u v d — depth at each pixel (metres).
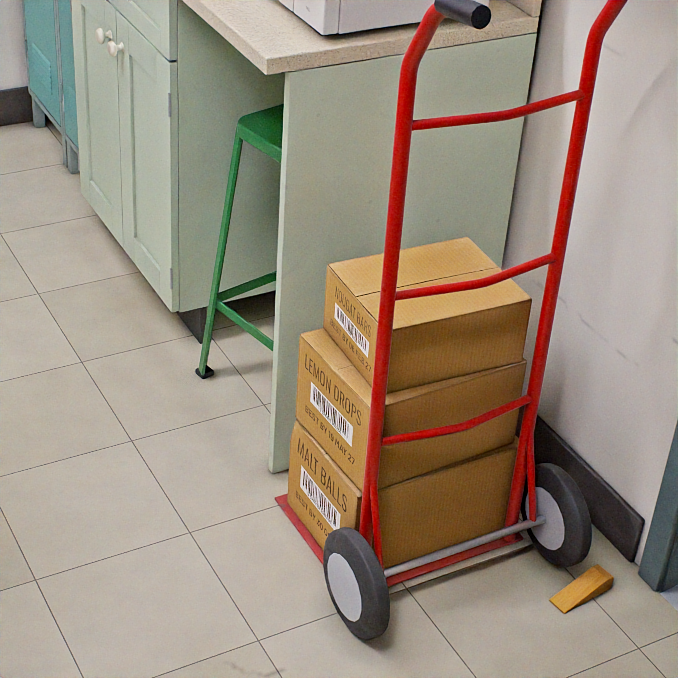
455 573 2.581
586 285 2.573
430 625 2.468
